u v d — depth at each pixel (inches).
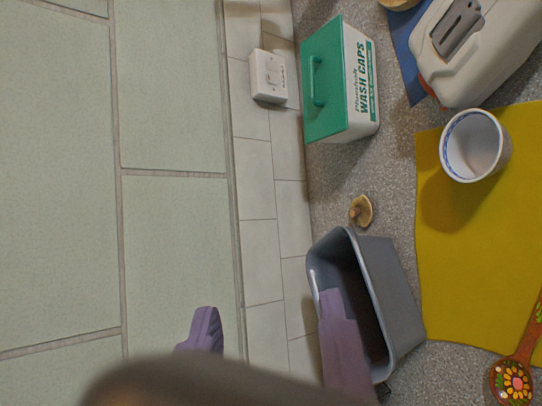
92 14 23.94
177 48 27.46
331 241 24.25
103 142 23.36
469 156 21.05
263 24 32.79
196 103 27.88
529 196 18.88
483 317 20.87
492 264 20.42
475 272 21.20
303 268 32.15
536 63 18.57
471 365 21.50
